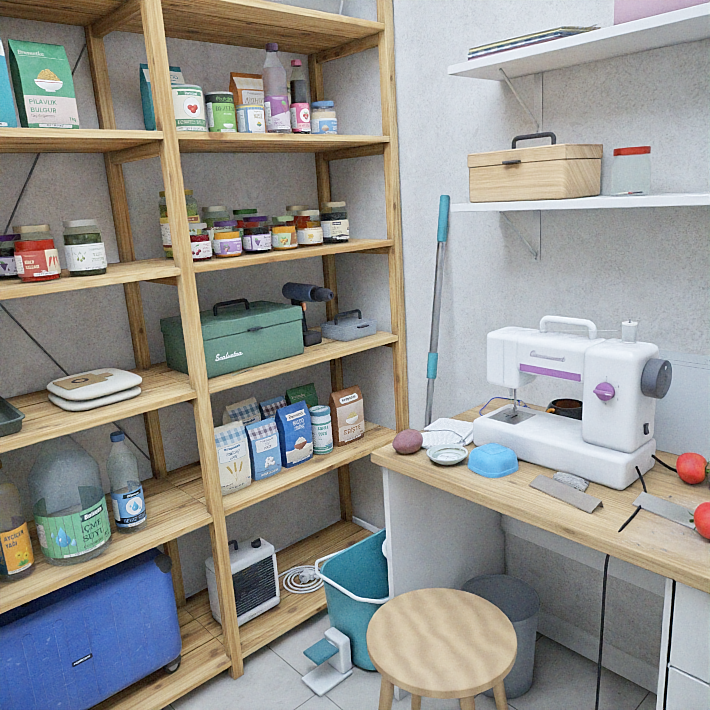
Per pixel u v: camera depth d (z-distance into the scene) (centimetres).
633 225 149.3
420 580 171.4
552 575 189.4
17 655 145.9
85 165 171.3
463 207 158.0
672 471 134.4
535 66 149.1
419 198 196.6
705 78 131.8
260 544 199.6
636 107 143.2
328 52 207.3
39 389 171.7
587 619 183.3
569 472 134.6
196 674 177.8
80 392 149.5
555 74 155.6
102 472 187.3
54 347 172.8
